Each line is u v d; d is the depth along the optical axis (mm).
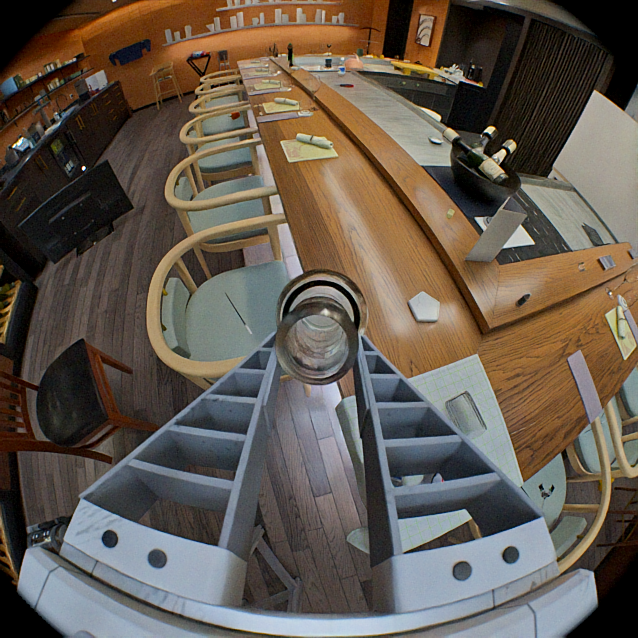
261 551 838
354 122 1093
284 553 936
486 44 1781
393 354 601
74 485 961
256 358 99
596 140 879
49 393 754
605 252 797
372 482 61
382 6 2510
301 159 949
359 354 99
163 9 1908
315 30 3149
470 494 52
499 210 503
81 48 1726
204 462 71
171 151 2467
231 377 86
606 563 535
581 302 695
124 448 1113
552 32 749
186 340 891
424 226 765
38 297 1541
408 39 2587
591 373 567
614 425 549
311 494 1078
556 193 1161
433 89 2361
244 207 1270
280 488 1087
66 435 694
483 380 569
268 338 107
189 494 55
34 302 1518
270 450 1169
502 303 621
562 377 566
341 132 1112
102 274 1633
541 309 624
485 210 916
